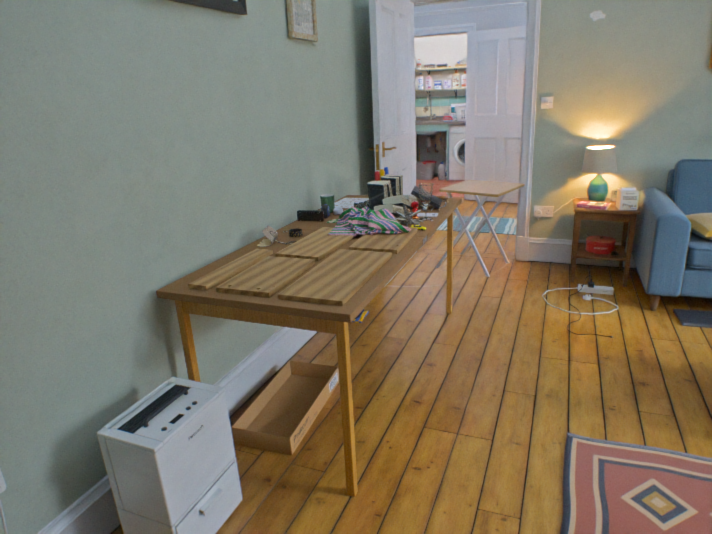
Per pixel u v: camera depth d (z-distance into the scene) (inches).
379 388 97.73
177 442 57.31
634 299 131.43
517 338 114.33
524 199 159.02
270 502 71.05
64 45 55.92
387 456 79.16
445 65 313.10
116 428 57.71
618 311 125.03
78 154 58.91
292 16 99.30
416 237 90.31
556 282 145.60
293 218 108.70
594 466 73.99
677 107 136.58
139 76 66.45
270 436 80.54
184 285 72.29
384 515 67.90
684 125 137.28
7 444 53.27
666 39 132.63
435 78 324.84
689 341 108.63
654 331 113.94
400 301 137.95
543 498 69.18
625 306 127.60
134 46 65.20
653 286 119.50
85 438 62.81
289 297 64.92
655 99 137.96
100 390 64.53
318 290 66.00
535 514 66.61
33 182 53.99
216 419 63.97
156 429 57.22
